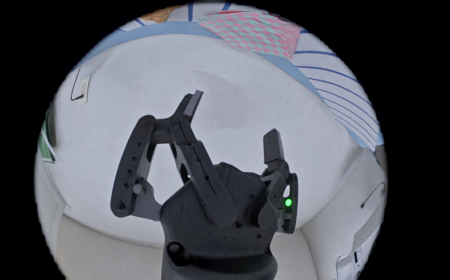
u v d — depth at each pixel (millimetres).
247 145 389
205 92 251
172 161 395
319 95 145
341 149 448
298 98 254
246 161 440
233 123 327
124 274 742
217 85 239
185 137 58
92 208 534
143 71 165
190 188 55
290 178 89
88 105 150
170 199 52
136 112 249
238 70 206
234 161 433
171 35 92
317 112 281
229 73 213
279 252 1566
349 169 749
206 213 53
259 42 71
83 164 294
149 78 188
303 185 657
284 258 1463
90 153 278
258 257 50
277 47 63
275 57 111
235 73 213
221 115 305
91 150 272
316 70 59
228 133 350
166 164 399
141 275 851
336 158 514
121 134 281
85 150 258
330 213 1374
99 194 446
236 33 62
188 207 52
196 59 174
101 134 251
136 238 971
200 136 346
